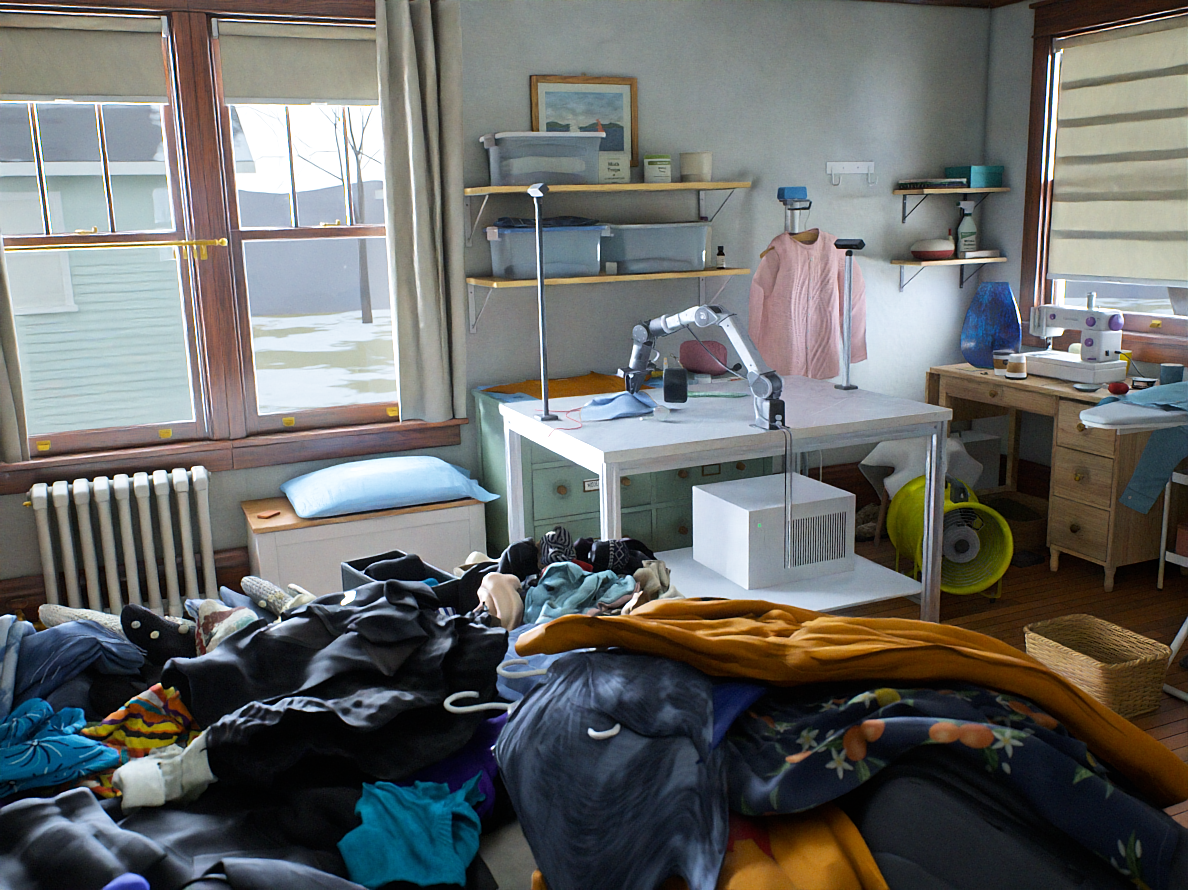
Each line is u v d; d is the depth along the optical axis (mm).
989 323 4760
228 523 4105
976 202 5249
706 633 1645
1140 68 4412
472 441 4437
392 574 2371
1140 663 3117
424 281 4014
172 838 1377
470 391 4395
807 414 3427
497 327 4392
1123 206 4550
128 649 1989
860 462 5244
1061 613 3987
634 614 1746
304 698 1562
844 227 4972
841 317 4707
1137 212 4491
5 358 3569
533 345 4468
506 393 4165
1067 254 4842
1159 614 3953
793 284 4472
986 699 1396
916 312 5224
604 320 4575
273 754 1521
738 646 1553
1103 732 1380
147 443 3967
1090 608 4028
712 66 4563
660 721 1437
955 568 4242
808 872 1196
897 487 4514
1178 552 4121
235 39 3824
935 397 4973
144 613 2098
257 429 4115
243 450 4061
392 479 3906
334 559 3856
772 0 4619
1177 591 4178
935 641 1531
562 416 3500
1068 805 1245
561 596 2123
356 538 3875
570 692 1521
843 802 1497
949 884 1166
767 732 1472
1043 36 4797
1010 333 4731
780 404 3196
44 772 1604
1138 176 4470
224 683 1730
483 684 1657
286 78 3914
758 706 1543
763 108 4695
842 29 4780
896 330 5196
